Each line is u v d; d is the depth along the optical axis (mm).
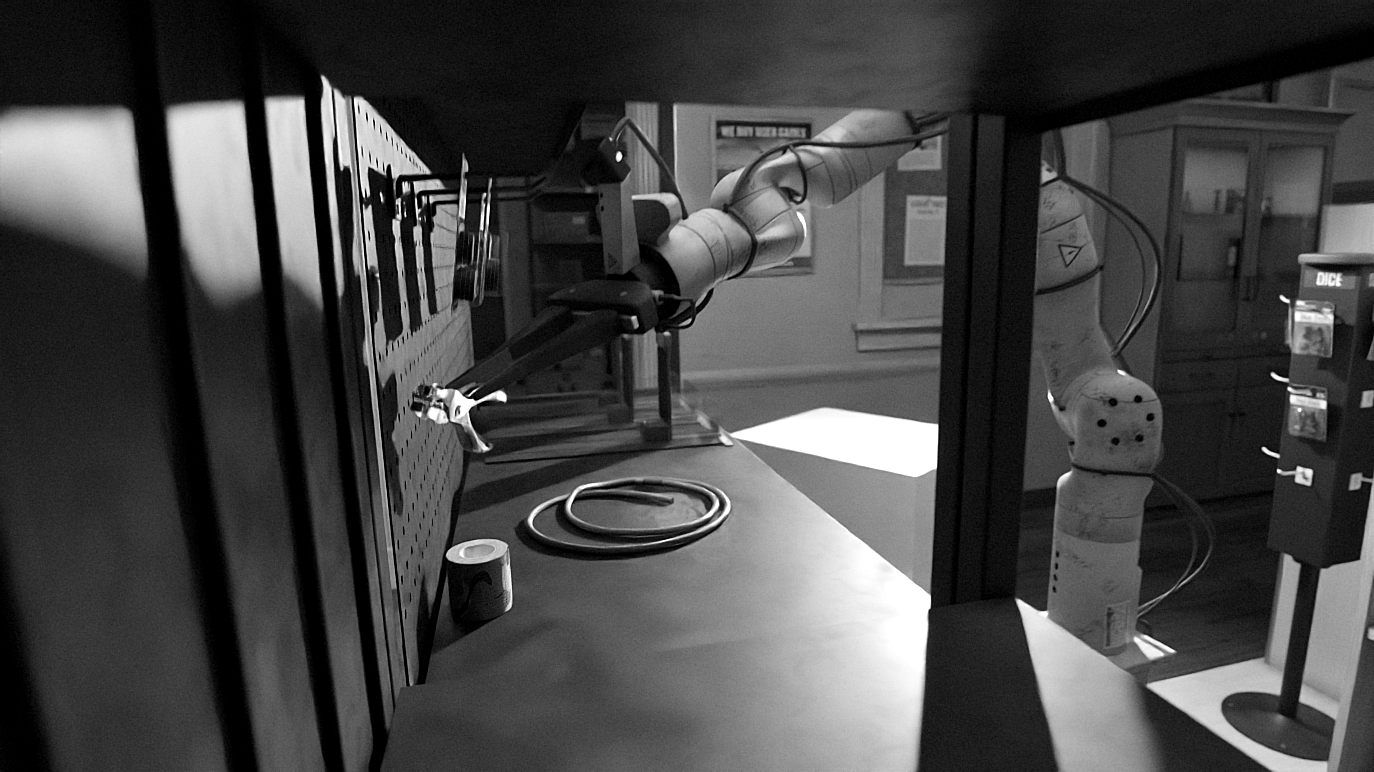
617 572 660
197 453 178
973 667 409
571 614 583
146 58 162
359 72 302
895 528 1741
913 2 232
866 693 388
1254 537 3003
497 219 6895
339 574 317
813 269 2946
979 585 491
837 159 708
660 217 583
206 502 181
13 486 107
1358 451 1452
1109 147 3209
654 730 361
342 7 223
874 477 1765
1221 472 3213
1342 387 1424
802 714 371
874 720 365
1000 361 462
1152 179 2997
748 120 2783
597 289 597
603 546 701
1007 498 481
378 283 454
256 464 226
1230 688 1778
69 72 136
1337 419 1437
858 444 1970
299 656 254
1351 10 235
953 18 248
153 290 166
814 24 254
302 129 300
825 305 3002
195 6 196
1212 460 3196
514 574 659
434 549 643
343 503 333
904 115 714
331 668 273
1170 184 2914
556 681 405
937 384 3191
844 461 1822
